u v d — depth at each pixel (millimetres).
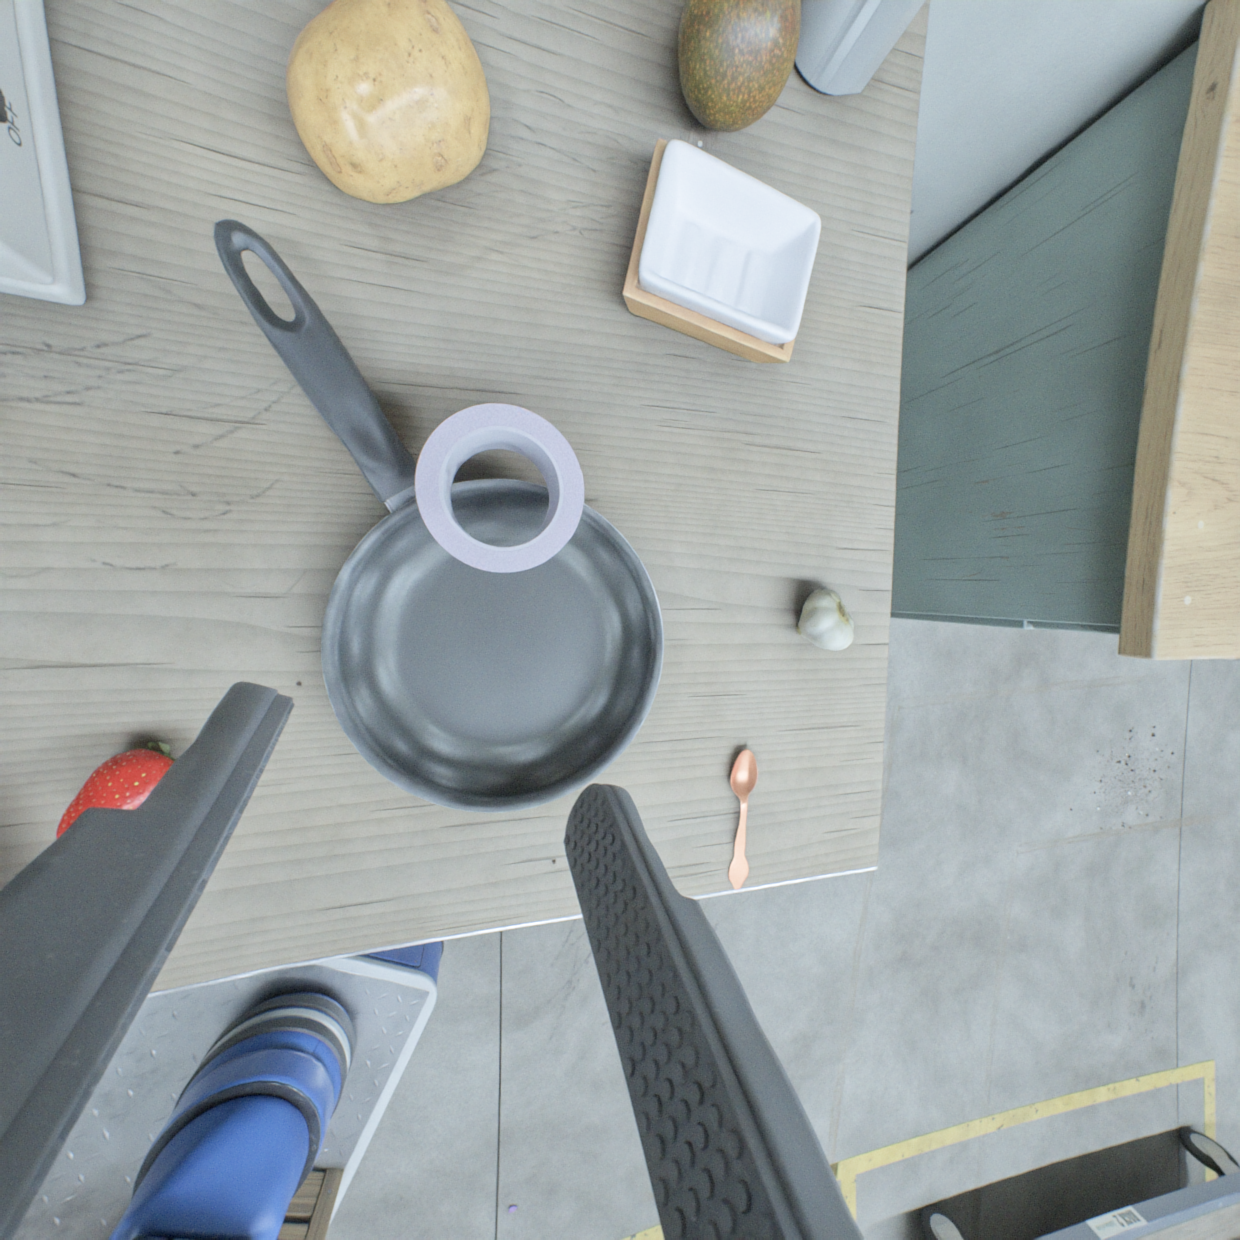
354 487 319
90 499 285
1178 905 1892
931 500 766
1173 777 1849
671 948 104
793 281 343
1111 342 551
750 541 395
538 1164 1293
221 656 306
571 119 340
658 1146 89
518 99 331
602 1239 1354
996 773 1630
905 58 404
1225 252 481
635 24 348
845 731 431
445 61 257
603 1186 1346
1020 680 1632
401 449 291
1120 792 1785
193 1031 832
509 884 362
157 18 283
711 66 301
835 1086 1532
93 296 281
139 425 289
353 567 289
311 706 320
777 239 350
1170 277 494
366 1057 904
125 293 284
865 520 423
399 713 326
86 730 292
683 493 378
